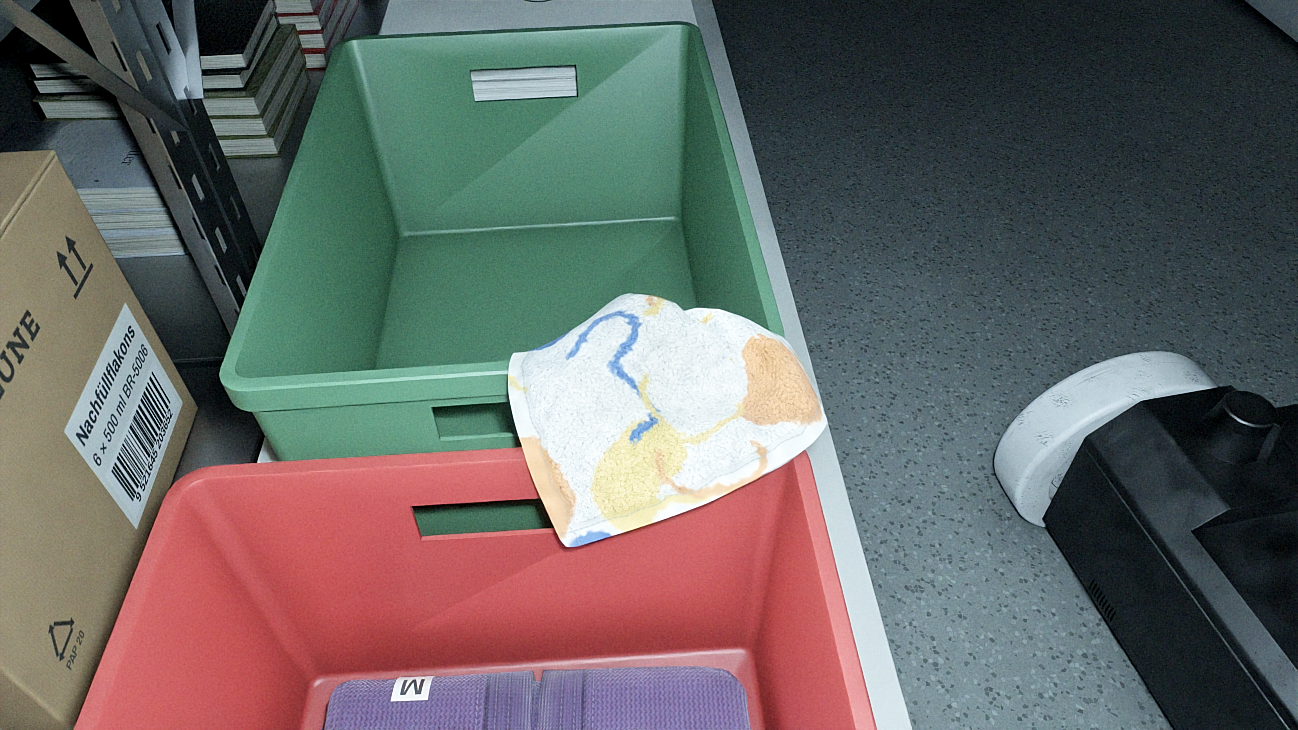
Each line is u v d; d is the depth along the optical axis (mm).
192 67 685
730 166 596
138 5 619
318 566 472
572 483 419
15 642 542
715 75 1094
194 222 736
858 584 599
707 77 681
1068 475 761
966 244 1192
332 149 669
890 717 536
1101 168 1314
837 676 352
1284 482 652
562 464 419
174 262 962
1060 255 1174
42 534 576
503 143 807
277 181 1068
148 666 373
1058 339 1063
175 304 914
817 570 380
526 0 951
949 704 755
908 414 983
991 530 876
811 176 1309
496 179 833
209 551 432
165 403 751
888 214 1242
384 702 491
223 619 442
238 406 469
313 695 544
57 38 509
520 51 749
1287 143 1354
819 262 1170
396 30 904
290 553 462
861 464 935
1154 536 666
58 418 602
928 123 1409
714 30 1179
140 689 366
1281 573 623
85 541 622
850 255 1179
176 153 661
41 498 577
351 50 734
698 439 424
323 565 471
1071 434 751
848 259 1173
